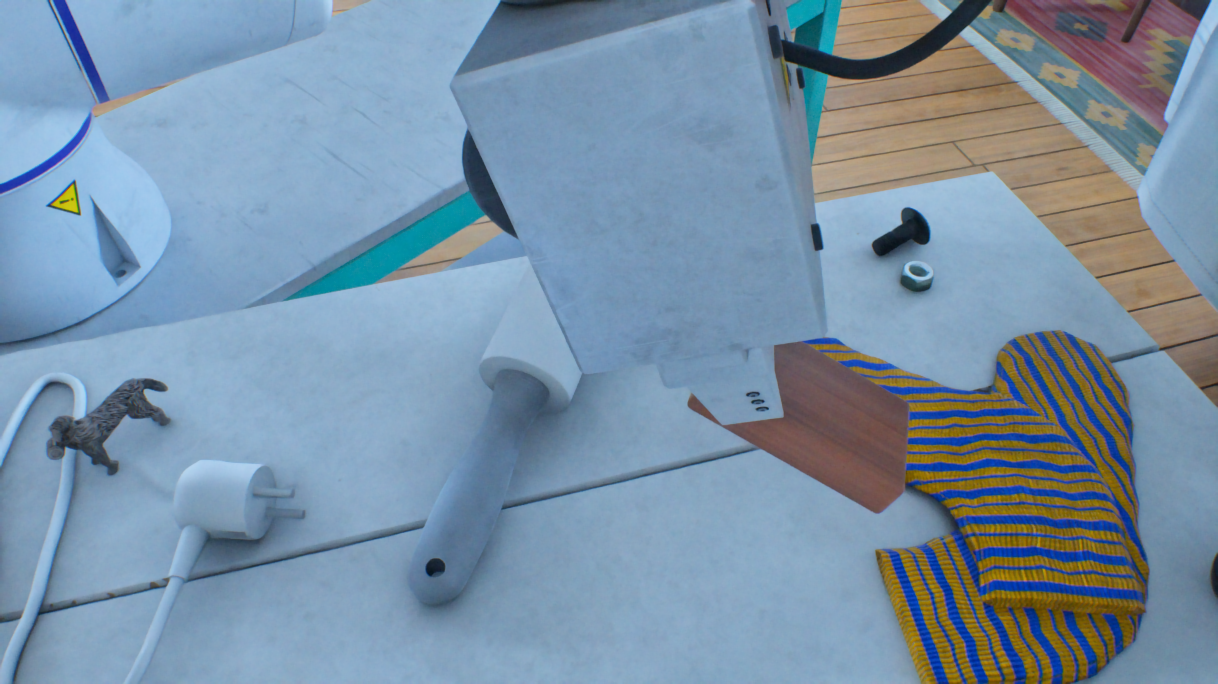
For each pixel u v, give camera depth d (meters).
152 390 0.490
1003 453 0.437
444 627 0.392
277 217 0.711
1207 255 0.555
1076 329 0.519
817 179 1.889
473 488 0.412
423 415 0.477
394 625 0.392
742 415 0.244
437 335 0.519
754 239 0.170
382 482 0.447
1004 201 0.607
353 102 0.834
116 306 0.640
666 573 0.410
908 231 0.560
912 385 0.478
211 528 0.403
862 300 0.538
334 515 0.433
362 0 2.513
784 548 0.419
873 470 0.251
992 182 0.622
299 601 0.401
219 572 0.413
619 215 0.170
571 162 0.163
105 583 0.406
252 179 0.749
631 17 0.151
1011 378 0.481
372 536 0.427
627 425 0.471
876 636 0.387
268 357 0.508
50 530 0.420
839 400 0.267
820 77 1.153
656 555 0.417
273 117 0.817
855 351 0.497
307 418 0.476
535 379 0.444
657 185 0.164
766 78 0.148
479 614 0.396
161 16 0.555
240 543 0.422
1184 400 0.480
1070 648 0.373
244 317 0.531
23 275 0.591
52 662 0.379
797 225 0.166
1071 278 0.551
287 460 0.456
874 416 0.269
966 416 0.459
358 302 0.539
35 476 0.449
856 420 0.264
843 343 0.513
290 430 0.470
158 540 0.423
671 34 0.145
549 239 0.176
